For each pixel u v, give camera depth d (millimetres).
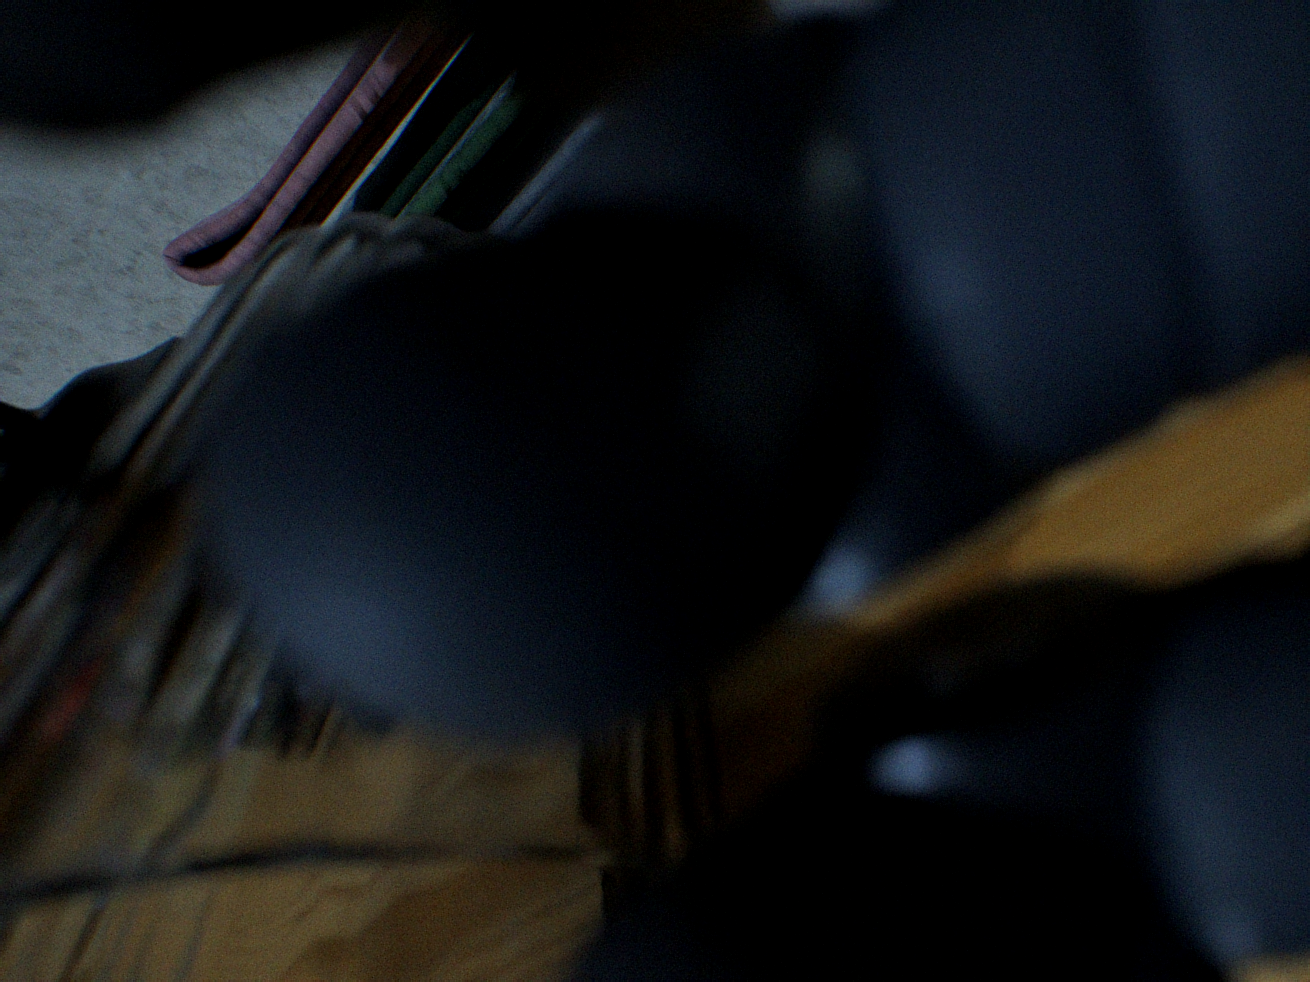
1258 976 52
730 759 92
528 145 271
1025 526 81
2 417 138
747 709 94
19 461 131
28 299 376
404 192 225
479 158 213
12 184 337
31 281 370
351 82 200
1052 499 80
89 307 386
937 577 85
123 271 377
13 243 355
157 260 377
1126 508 74
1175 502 71
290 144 204
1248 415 71
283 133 347
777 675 94
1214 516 68
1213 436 72
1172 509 71
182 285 389
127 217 358
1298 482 65
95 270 373
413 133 290
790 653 94
